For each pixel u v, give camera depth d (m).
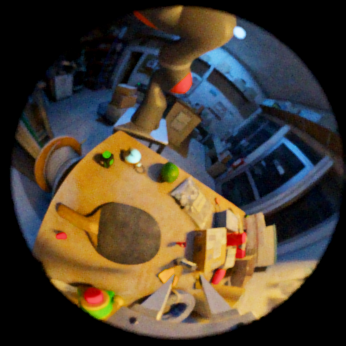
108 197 0.153
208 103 2.031
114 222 0.126
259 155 1.200
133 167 0.235
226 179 1.807
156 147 1.504
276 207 0.551
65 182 0.079
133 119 0.447
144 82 1.693
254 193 1.032
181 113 1.295
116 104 0.885
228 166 2.067
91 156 0.159
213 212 0.337
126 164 0.225
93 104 0.949
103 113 1.023
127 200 0.180
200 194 0.309
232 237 0.232
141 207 0.193
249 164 1.387
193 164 1.929
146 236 0.152
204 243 0.182
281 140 0.717
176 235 0.200
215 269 0.167
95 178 0.149
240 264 0.179
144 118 0.436
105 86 1.354
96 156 0.171
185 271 0.134
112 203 0.144
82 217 0.077
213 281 0.111
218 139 2.330
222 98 1.764
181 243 0.166
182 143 2.153
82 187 0.115
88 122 0.784
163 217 0.212
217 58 0.680
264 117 1.271
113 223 0.123
